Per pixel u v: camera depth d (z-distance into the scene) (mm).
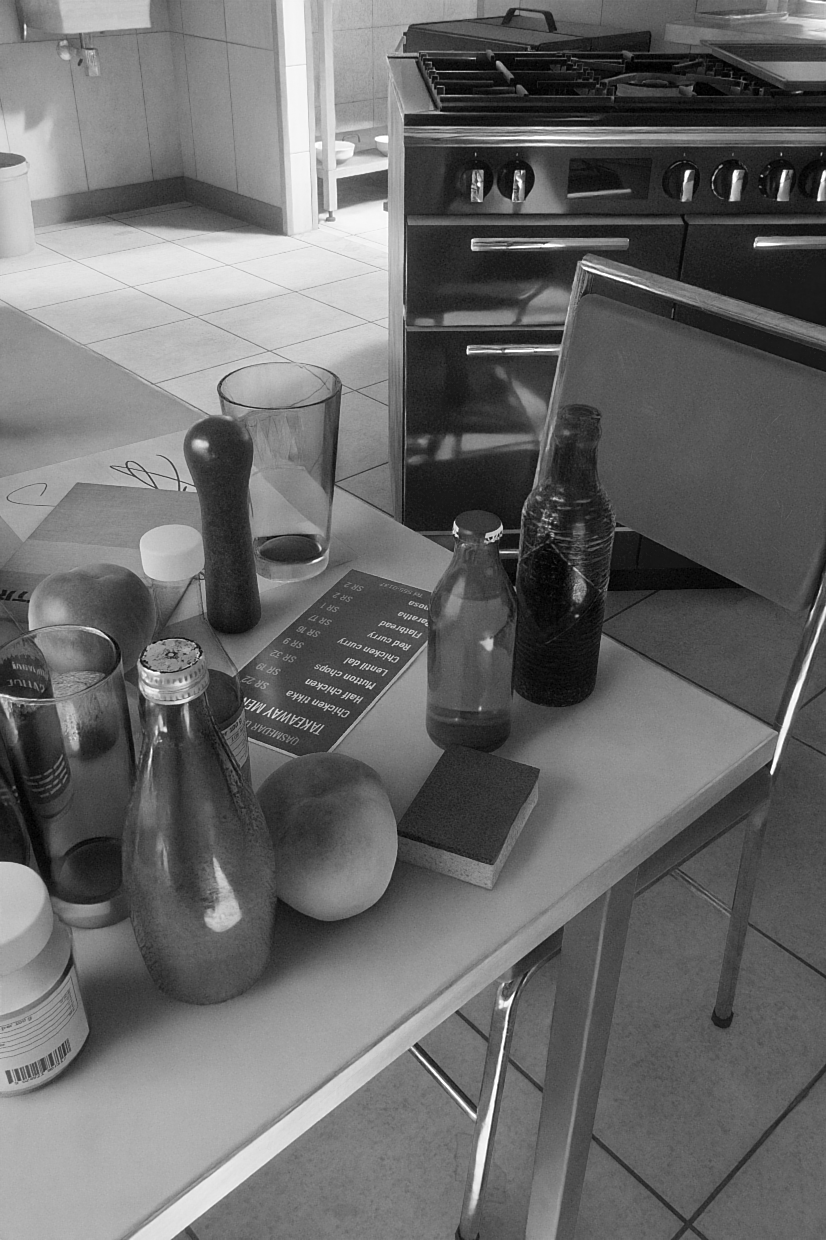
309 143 4263
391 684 745
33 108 4226
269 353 3317
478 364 1864
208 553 757
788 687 1085
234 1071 505
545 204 1758
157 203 4731
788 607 1054
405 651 776
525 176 1698
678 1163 1250
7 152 4228
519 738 702
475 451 1953
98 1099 493
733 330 1861
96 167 4487
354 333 3471
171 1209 457
